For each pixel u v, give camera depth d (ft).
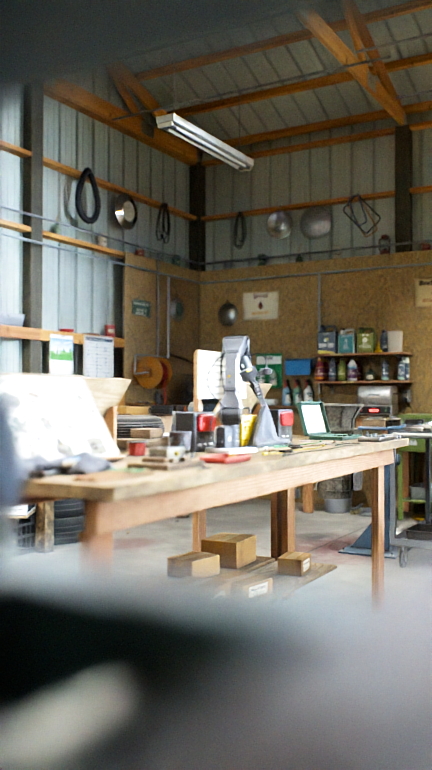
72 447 7.545
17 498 2.361
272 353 25.810
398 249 23.834
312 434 12.320
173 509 6.890
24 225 19.972
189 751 0.400
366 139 24.762
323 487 17.620
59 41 0.833
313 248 25.626
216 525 20.769
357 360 24.013
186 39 0.828
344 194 25.109
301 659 0.541
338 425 17.432
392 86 22.804
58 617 1.030
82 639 1.009
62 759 1.023
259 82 24.169
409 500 21.508
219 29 0.806
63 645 1.025
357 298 24.352
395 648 0.565
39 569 1.111
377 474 12.346
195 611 0.922
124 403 23.453
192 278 26.933
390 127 24.358
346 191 25.069
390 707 0.457
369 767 0.383
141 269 23.971
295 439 12.220
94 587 1.007
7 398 2.504
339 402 24.604
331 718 0.441
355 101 24.208
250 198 26.909
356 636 0.593
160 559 16.410
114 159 23.841
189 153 27.133
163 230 25.487
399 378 22.824
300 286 25.351
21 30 0.809
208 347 27.099
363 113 24.670
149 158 25.513
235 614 0.895
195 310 27.093
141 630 0.961
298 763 0.387
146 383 23.661
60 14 0.775
